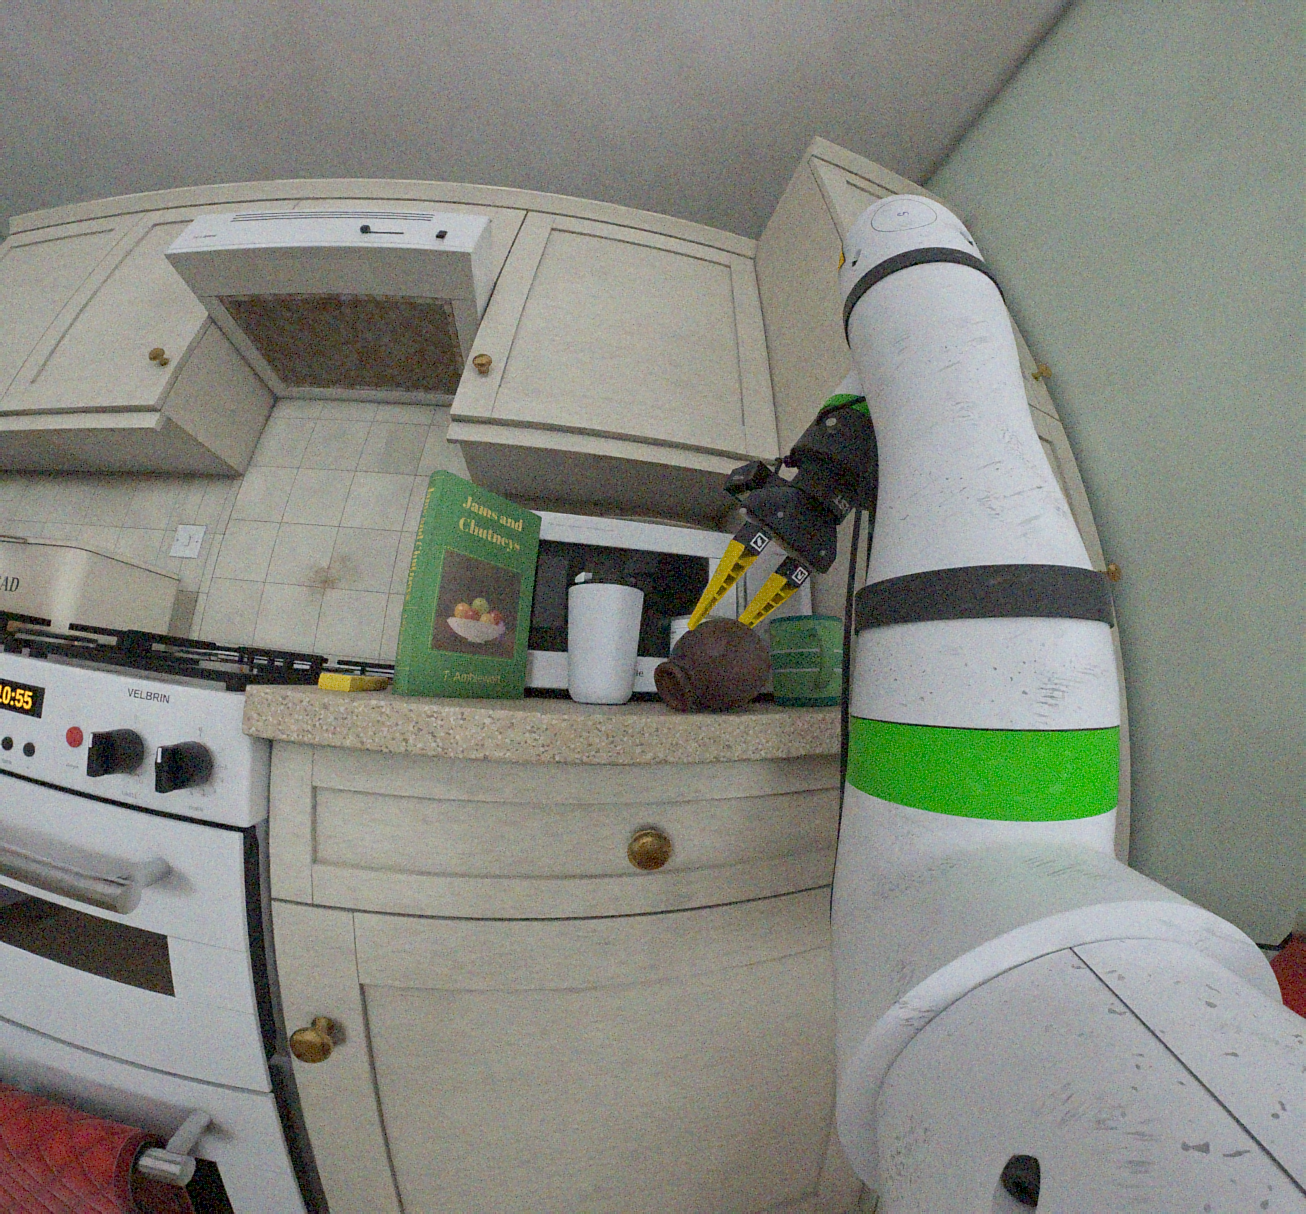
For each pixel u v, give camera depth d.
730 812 0.337
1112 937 0.057
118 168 0.513
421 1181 0.170
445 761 0.284
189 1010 0.151
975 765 0.123
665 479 0.861
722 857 0.325
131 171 0.541
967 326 0.170
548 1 0.458
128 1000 0.135
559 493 0.933
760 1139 0.250
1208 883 0.300
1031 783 0.111
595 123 0.763
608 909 0.285
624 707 0.391
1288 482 0.276
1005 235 0.650
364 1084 0.189
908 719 0.146
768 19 0.495
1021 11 0.352
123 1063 0.113
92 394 0.440
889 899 0.113
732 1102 0.260
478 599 0.404
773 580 0.390
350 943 0.226
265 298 0.541
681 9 0.486
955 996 0.066
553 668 0.499
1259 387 0.293
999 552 0.139
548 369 0.699
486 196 0.753
